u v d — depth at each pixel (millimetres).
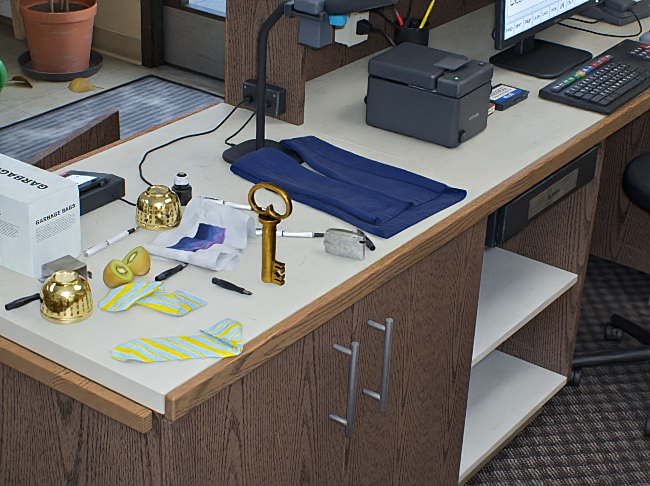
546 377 2971
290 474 2014
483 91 2496
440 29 3131
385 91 2494
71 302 1830
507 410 2845
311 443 2039
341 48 2838
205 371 1749
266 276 1969
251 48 2543
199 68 4960
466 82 2421
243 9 2521
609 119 2649
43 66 4878
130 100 4703
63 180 1975
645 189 2859
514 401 2878
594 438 2971
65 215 1966
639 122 3347
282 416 1941
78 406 1816
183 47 4972
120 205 2191
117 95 4742
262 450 1923
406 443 2327
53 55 4841
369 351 2105
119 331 1831
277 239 2105
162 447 1739
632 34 3163
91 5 4959
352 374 1994
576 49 2999
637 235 3464
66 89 4793
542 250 2897
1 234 1956
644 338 3191
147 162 2355
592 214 2795
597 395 3130
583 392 3139
